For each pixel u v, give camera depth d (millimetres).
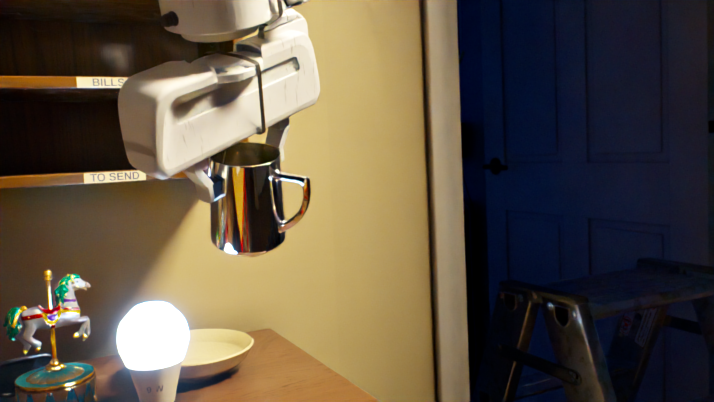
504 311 1270
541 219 2225
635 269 1421
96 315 819
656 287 1242
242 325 906
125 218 830
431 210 1032
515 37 2269
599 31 1933
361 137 977
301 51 591
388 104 995
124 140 505
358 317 988
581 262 2062
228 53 548
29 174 697
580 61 2005
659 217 1789
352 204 975
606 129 1936
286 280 933
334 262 966
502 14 2331
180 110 501
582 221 2045
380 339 1007
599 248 1994
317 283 955
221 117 534
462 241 1059
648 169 1810
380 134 991
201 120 518
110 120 809
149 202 842
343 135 963
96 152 803
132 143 499
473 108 2783
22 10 714
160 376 554
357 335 989
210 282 883
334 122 956
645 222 1831
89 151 799
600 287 1266
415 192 1024
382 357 1010
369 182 987
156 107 473
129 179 673
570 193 2083
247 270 906
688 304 1727
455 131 1042
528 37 2210
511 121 2320
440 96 1018
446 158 1031
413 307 1032
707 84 1634
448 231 1038
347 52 960
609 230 1954
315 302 955
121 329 554
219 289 889
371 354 1001
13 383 682
